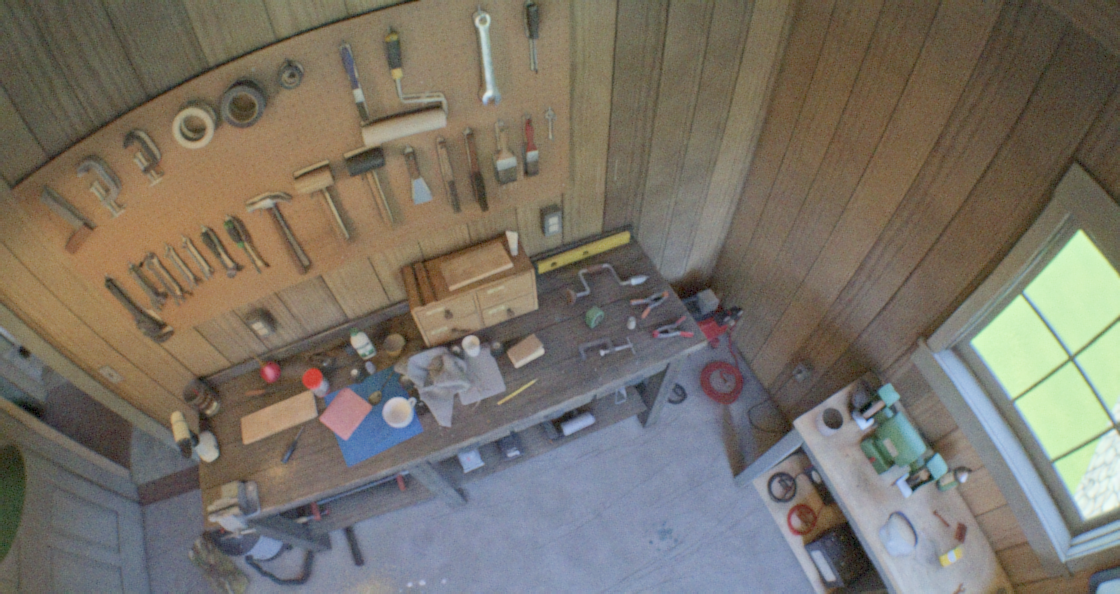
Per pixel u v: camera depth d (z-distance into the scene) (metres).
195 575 1.842
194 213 1.061
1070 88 0.629
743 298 2.512
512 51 1.165
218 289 1.294
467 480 2.067
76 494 1.494
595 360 1.695
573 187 1.719
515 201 1.620
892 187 1.351
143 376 1.392
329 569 1.971
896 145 1.268
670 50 1.386
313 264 1.424
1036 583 0.959
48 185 0.719
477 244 1.740
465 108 1.249
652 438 2.427
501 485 2.281
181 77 0.798
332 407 1.564
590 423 2.206
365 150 1.207
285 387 1.606
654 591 1.952
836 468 1.454
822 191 1.687
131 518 1.872
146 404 1.501
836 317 1.849
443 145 1.278
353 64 0.973
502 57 1.168
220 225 1.137
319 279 1.514
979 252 1.091
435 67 1.109
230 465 1.412
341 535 2.084
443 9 0.989
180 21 0.701
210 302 1.312
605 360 1.695
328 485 1.399
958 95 0.972
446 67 1.123
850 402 1.605
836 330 1.872
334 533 2.087
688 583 1.967
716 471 2.304
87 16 0.545
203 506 1.306
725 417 2.486
